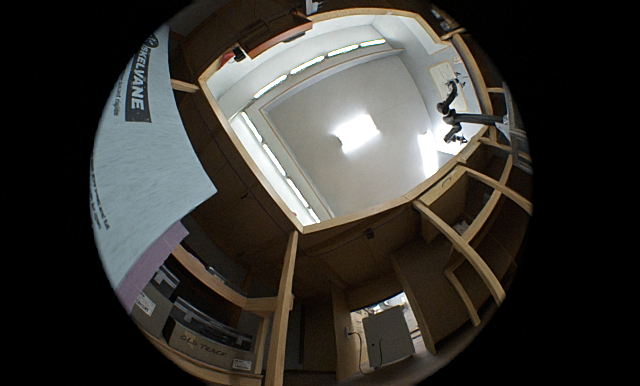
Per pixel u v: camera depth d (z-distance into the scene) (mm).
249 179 750
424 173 2001
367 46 1157
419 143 1790
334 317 684
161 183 135
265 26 323
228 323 497
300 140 1847
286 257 602
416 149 1837
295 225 790
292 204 2246
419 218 872
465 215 597
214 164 709
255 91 1536
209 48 364
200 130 617
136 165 79
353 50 1235
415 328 1493
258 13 273
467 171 499
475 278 221
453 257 395
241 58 382
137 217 67
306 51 1282
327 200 2214
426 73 971
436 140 1719
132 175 69
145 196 93
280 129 1782
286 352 583
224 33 323
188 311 217
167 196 143
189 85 365
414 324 1642
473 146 494
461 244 296
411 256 761
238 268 954
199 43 307
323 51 1280
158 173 132
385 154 1901
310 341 811
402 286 807
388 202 804
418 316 394
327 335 829
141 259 57
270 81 1485
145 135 99
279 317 308
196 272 352
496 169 412
